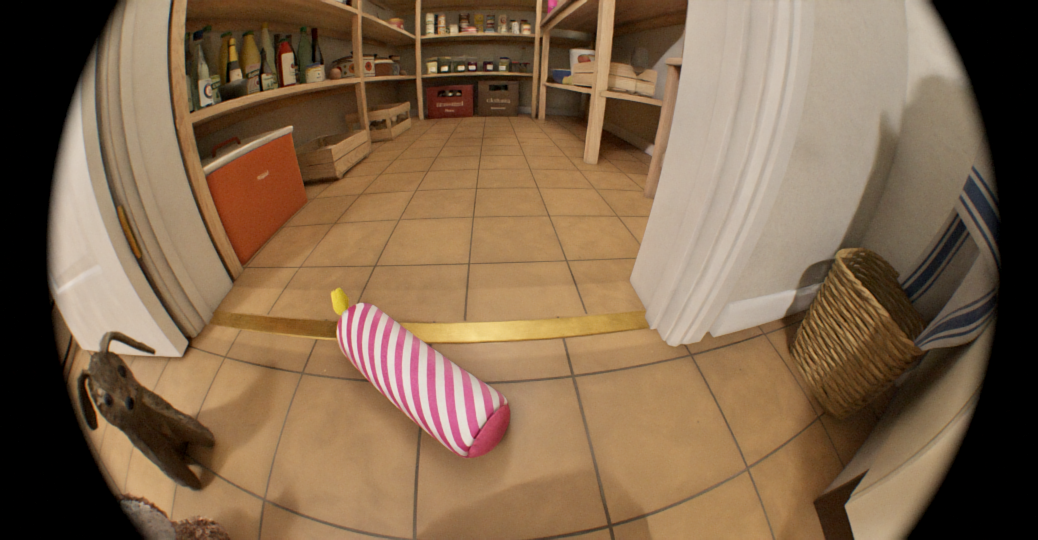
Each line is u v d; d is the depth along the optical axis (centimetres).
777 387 30.5
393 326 31.5
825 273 40.3
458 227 66.9
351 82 97.0
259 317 37.2
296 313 40.0
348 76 109.9
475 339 39.7
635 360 37.6
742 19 16.9
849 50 13.8
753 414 27.8
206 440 15.2
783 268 35.5
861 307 20.1
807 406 26.1
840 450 17.4
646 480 23.2
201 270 32.8
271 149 56.6
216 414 20.4
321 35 93.5
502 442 27.6
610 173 108.5
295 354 33.2
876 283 29.0
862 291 19.9
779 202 27.4
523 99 253.2
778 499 16.3
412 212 72.8
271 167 57.7
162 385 17.7
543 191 87.8
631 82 109.9
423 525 18.6
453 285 49.7
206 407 20.3
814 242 33.4
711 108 26.9
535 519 20.3
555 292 49.5
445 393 24.3
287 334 35.7
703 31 24.3
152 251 19.4
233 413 21.9
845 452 16.6
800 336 33.2
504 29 193.4
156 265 20.4
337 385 30.8
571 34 218.4
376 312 33.2
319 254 55.0
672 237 38.3
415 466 24.0
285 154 63.5
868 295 18.8
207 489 10.8
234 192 44.0
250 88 53.7
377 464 23.3
